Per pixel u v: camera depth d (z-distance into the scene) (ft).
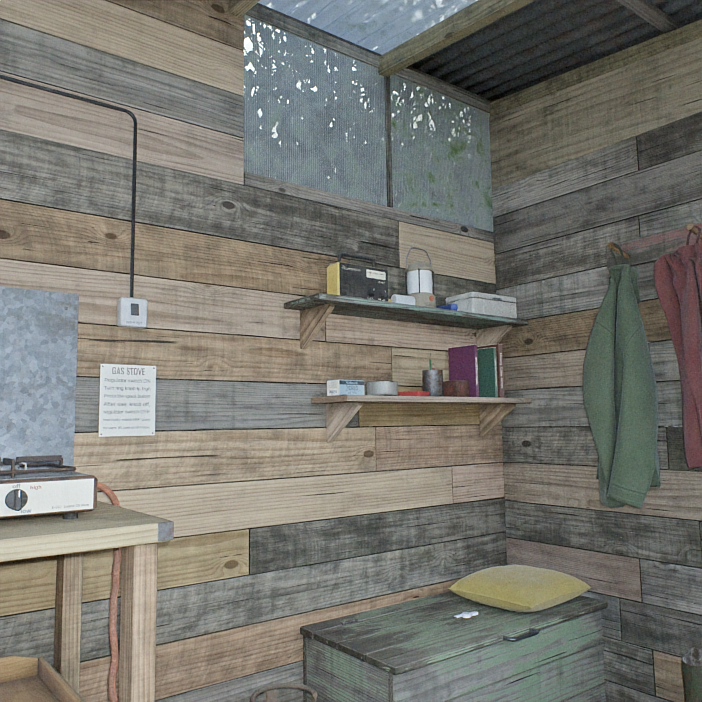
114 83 6.050
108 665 5.513
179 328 6.197
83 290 5.699
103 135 5.938
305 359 7.019
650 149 7.352
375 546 7.333
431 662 5.721
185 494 6.069
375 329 7.651
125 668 3.953
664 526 6.992
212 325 6.405
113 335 5.815
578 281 7.989
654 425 6.750
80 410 5.585
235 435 6.431
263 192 6.905
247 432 6.513
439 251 8.426
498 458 8.723
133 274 5.922
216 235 6.528
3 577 5.119
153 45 6.322
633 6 6.876
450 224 8.596
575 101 8.174
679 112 7.120
